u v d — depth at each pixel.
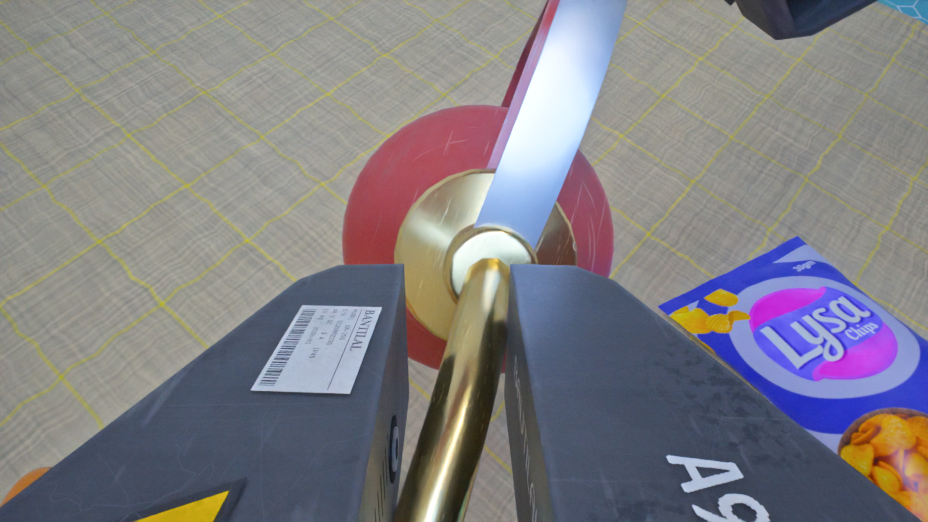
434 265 0.128
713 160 0.424
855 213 0.409
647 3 0.509
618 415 0.063
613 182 0.406
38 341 0.318
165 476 0.055
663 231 0.388
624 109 0.443
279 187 0.382
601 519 0.051
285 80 0.431
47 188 0.367
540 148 0.109
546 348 0.073
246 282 0.345
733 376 0.069
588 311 0.082
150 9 0.458
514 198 0.111
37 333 0.320
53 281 0.336
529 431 0.068
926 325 0.367
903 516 0.052
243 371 0.069
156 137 0.394
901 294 0.378
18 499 0.052
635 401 0.065
